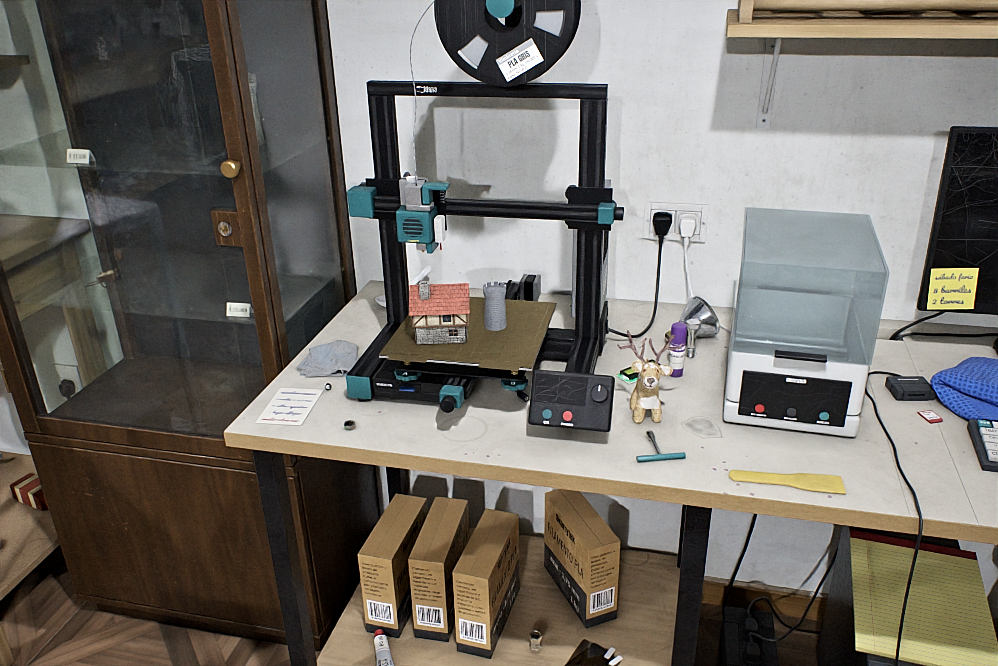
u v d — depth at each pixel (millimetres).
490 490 2017
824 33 1207
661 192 1602
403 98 1643
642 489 1161
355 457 1260
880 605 1408
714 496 1138
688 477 1168
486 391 1393
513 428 1290
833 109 1466
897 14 1297
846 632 1513
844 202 1529
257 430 1303
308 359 1501
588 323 1437
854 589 1443
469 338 1321
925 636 1346
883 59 1413
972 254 1358
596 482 1174
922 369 1424
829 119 1474
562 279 1730
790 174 1531
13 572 1882
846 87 1445
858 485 1142
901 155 1472
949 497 1115
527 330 1342
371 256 1814
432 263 1786
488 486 2013
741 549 1917
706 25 1456
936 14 1284
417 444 1257
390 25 1587
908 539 1565
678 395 1367
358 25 1601
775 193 1552
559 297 1728
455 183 1694
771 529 1874
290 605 1491
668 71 1503
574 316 1461
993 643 1330
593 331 1441
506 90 1293
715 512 1890
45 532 2004
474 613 1634
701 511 1195
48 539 1981
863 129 1468
